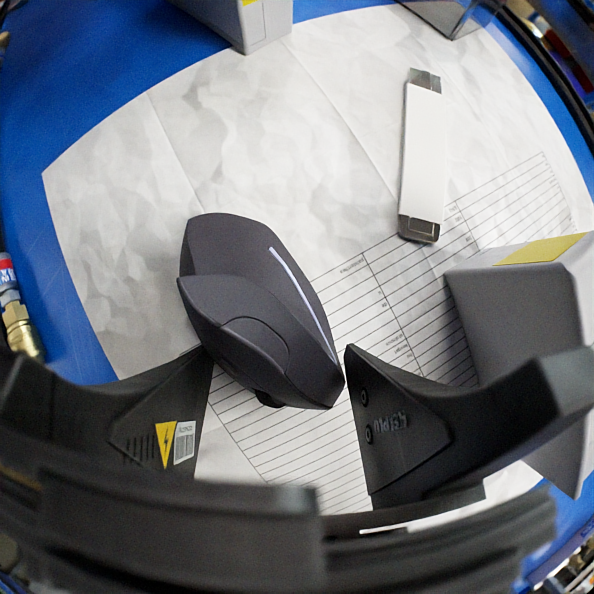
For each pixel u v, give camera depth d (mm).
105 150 166
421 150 166
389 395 88
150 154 167
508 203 172
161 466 75
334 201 170
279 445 172
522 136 172
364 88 169
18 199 164
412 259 171
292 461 172
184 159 167
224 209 168
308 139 169
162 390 81
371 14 168
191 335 169
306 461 172
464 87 170
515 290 108
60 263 167
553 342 91
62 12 159
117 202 167
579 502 183
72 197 166
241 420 171
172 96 166
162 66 166
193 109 167
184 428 97
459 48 170
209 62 166
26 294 166
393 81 169
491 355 146
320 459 172
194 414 111
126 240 167
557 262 79
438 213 167
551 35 871
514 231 173
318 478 173
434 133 166
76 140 165
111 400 54
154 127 166
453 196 171
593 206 175
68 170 165
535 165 173
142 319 168
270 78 167
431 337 172
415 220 165
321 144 169
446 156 171
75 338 168
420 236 168
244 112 168
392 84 169
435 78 167
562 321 83
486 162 171
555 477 96
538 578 164
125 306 168
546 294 88
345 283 171
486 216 172
